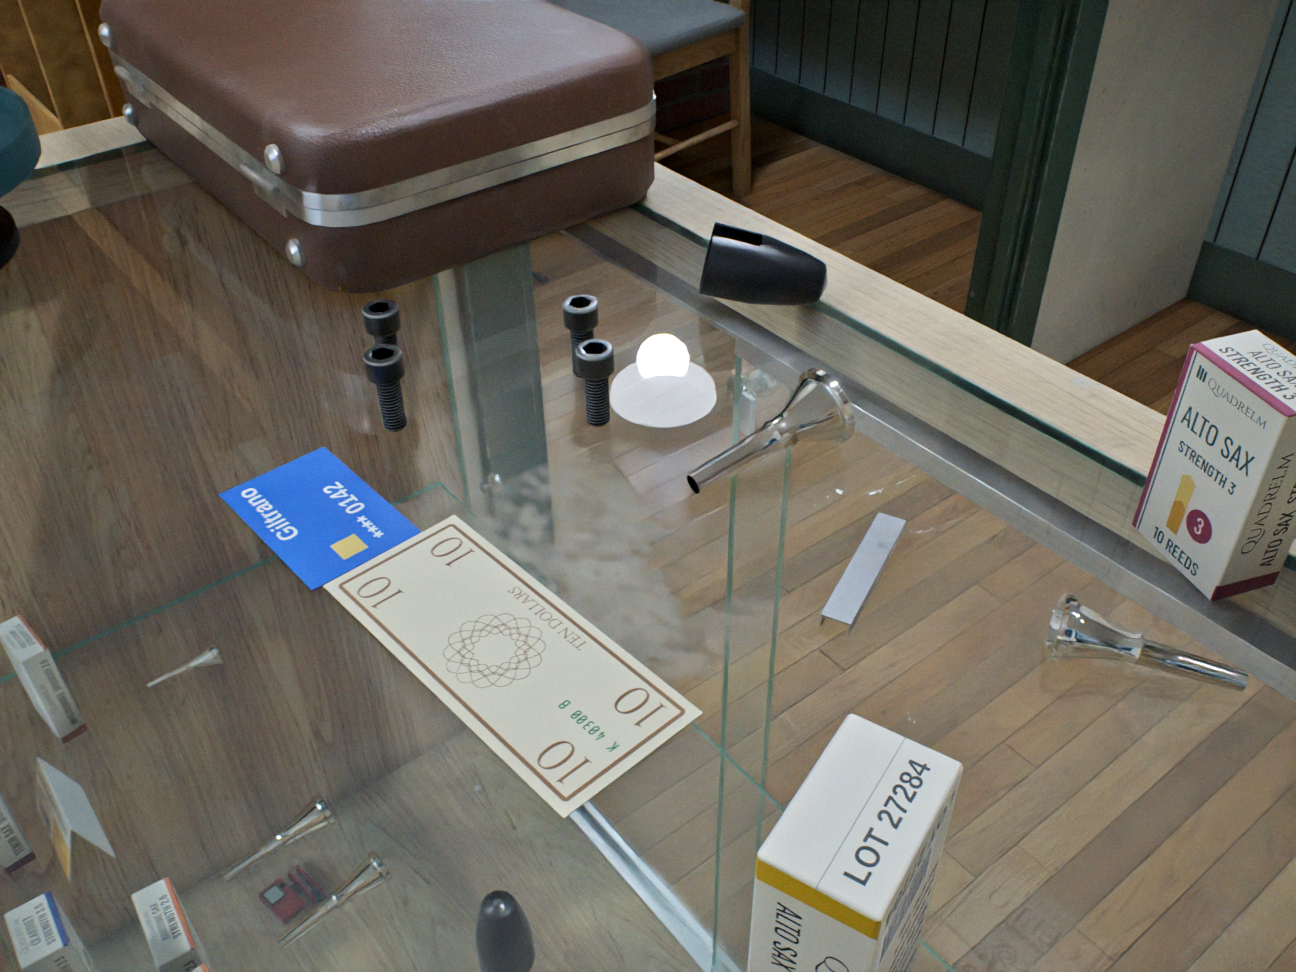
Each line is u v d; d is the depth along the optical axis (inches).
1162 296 97.61
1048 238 79.93
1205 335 95.68
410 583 18.69
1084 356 93.41
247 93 25.58
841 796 11.09
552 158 27.01
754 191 118.88
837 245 109.24
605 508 20.19
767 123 133.36
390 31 28.71
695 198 30.11
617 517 19.99
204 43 28.16
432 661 17.35
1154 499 18.95
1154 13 75.52
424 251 26.10
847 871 10.45
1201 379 17.35
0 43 69.52
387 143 24.22
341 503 20.32
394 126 24.25
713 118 134.76
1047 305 85.84
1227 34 82.81
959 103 111.72
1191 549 18.36
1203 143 88.69
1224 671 16.62
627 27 100.16
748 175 116.85
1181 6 77.15
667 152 106.79
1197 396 17.50
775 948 11.32
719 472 20.32
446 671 17.19
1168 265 95.39
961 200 115.90
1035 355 23.94
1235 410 16.83
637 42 28.09
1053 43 70.71
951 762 11.39
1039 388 22.98
